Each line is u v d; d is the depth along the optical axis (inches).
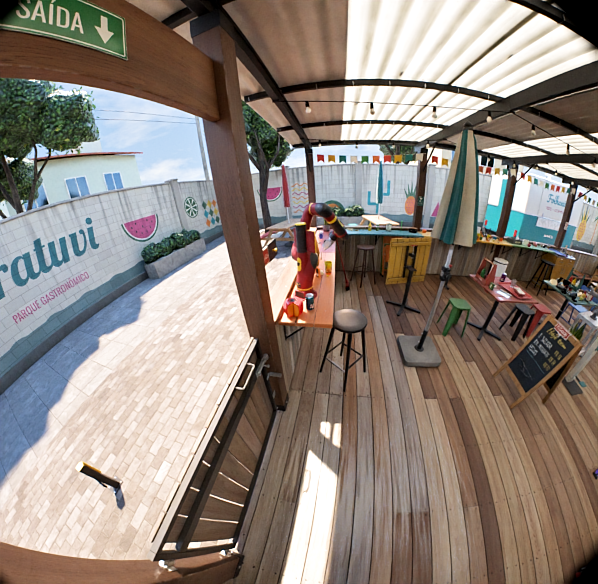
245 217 33.22
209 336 110.29
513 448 37.22
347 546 30.44
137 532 31.14
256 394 49.97
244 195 31.73
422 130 89.46
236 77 23.01
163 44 10.89
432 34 19.69
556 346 37.20
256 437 49.96
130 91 10.93
